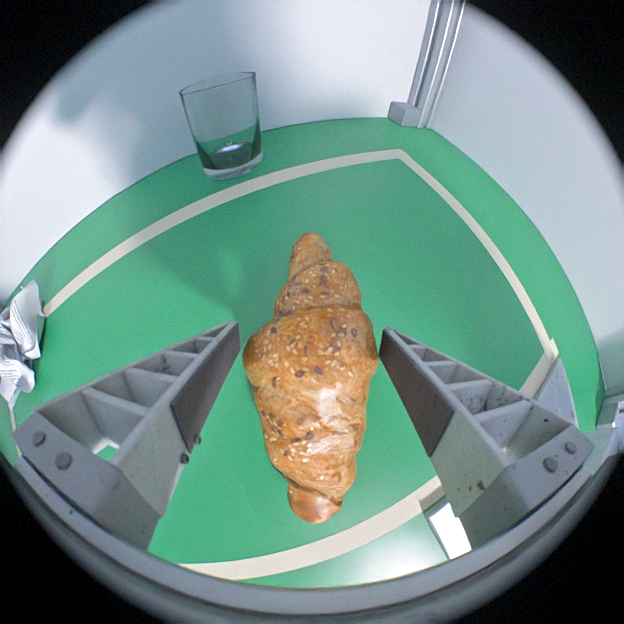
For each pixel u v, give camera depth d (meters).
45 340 0.124
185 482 0.099
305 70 0.173
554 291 0.162
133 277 0.152
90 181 0.157
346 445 0.084
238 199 0.183
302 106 0.225
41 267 0.160
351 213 0.178
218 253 0.160
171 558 0.069
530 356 0.133
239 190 0.188
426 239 0.172
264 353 0.091
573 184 0.109
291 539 0.088
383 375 0.130
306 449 0.081
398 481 0.104
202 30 0.079
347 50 0.153
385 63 0.179
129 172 0.188
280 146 0.221
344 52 0.156
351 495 0.102
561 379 0.114
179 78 0.123
